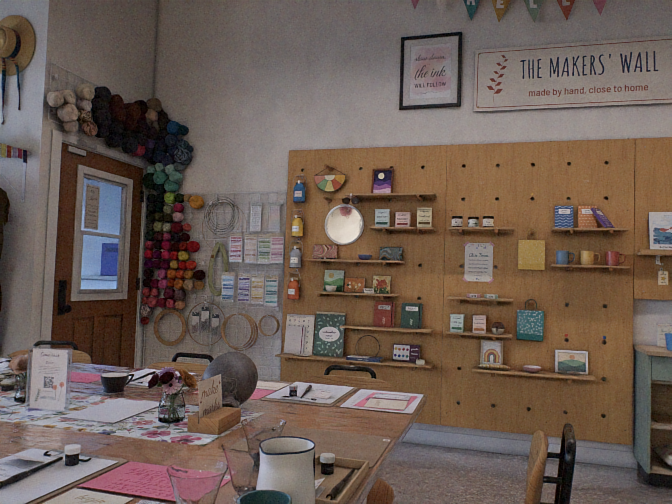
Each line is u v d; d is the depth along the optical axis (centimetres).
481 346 390.5
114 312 441.8
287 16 453.7
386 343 411.7
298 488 86.5
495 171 396.3
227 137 463.2
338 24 441.0
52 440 133.7
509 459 377.0
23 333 364.1
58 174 381.7
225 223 459.7
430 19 420.7
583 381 373.4
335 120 437.6
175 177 461.5
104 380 187.1
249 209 454.3
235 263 455.3
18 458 118.5
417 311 404.2
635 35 380.6
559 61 391.5
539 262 381.8
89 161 412.0
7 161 375.1
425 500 301.5
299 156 438.5
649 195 368.1
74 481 106.8
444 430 402.4
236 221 457.0
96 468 114.0
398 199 414.8
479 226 397.5
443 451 390.0
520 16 402.5
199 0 477.4
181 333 460.6
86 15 405.7
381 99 428.1
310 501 87.9
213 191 464.3
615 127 381.1
